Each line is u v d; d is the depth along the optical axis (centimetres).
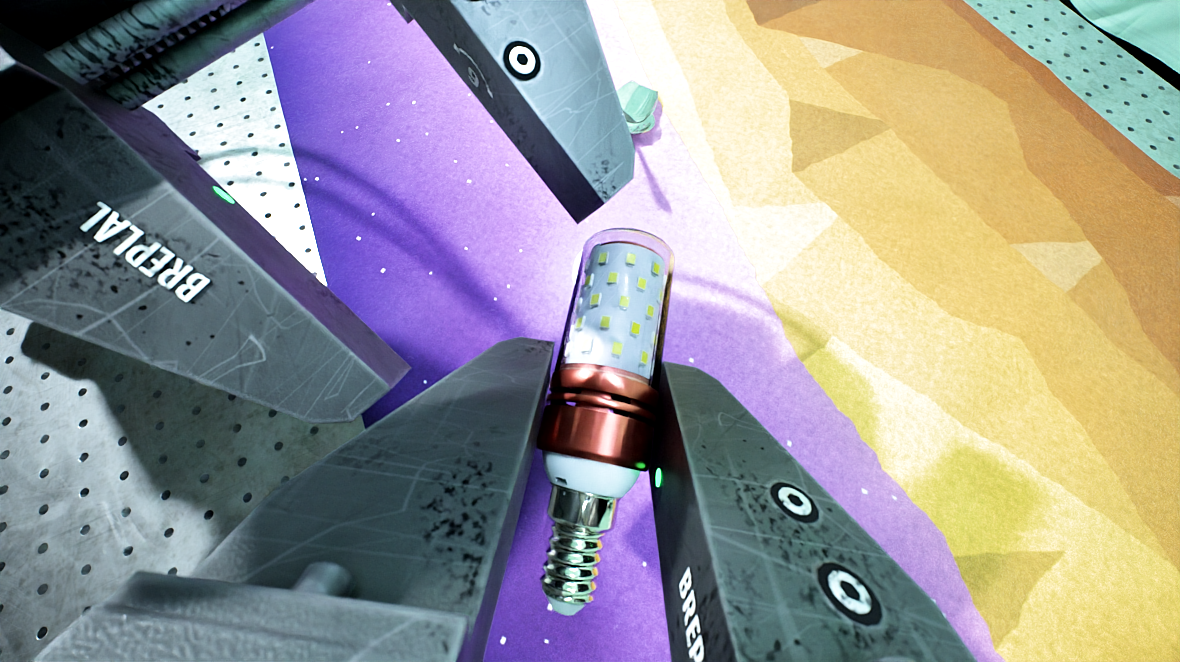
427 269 30.2
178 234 6.5
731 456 7.5
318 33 39.3
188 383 27.5
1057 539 23.7
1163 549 23.8
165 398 27.2
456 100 36.0
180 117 36.0
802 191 32.5
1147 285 29.6
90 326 6.3
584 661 21.8
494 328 28.5
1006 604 22.5
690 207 31.7
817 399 26.4
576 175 8.8
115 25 6.5
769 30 39.7
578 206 10.1
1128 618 22.4
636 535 23.7
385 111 35.7
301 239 31.6
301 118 35.5
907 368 27.3
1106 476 25.0
